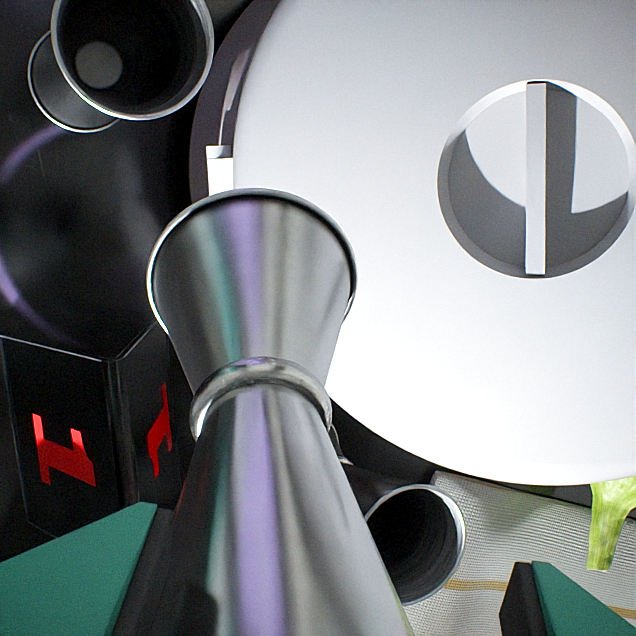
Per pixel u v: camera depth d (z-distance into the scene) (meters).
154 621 0.100
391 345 0.252
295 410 0.132
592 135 0.225
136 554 0.090
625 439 0.244
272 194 0.168
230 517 0.108
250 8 0.341
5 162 0.347
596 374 0.235
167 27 0.275
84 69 0.311
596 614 0.091
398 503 0.353
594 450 0.247
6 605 0.080
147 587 0.088
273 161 0.255
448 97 0.227
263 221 0.164
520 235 0.236
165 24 0.275
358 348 0.258
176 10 0.264
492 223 0.237
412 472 0.446
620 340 0.230
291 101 0.249
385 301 0.247
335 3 0.240
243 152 0.263
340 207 0.246
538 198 0.224
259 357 0.140
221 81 0.323
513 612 0.096
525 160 0.231
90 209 0.363
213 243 0.161
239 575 0.098
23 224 0.354
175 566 0.106
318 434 0.130
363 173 0.240
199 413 0.141
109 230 0.368
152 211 0.373
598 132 0.225
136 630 0.084
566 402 0.241
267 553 0.101
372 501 0.310
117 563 0.088
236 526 0.106
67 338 0.369
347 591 0.098
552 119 0.227
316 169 0.247
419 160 0.232
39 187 0.354
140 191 0.370
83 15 0.277
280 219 0.165
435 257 0.237
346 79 0.239
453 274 0.236
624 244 0.221
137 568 0.090
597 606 0.092
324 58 0.242
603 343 0.231
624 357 0.232
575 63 0.216
